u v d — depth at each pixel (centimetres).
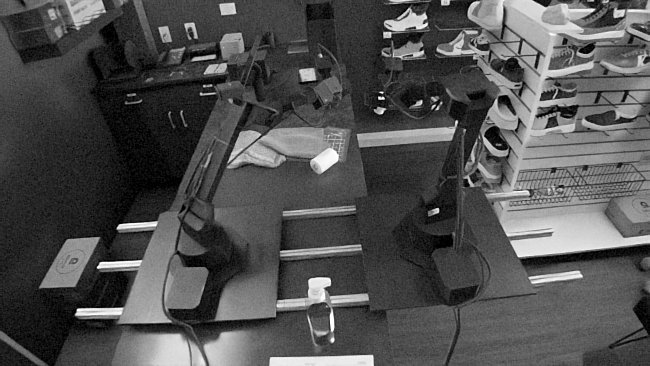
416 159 299.8
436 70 286.3
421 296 83.3
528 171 197.7
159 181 297.3
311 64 210.4
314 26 198.6
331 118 152.9
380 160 302.6
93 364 184.0
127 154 273.6
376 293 84.9
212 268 91.1
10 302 160.7
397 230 98.1
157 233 105.5
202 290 82.7
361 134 320.8
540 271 208.0
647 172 200.5
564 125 168.0
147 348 80.7
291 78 187.4
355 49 275.0
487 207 103.0
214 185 87.5
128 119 254.8
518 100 152.3
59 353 188.9
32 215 181.5
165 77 240.3
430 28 265.8
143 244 250.6
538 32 130.8
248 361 77.3
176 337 82.6
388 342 78.2
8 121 168.6
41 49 175.2
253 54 144.3
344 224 106.3
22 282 169.9
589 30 137.3
